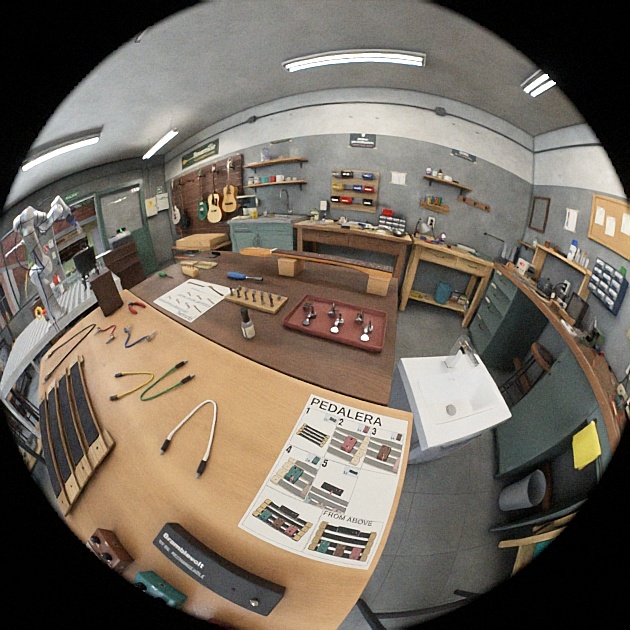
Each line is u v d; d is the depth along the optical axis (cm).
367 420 26.9
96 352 29.9
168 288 63.6
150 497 10.3
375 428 25.6
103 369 26.5
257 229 210.2
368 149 153.2
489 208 129.1
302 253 69.4
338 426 26.2
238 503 14.6
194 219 292.0
